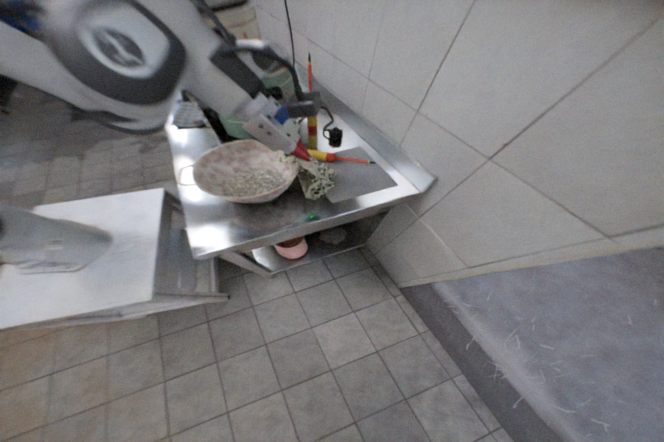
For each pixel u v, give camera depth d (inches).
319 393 28.51
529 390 28.26
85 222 23.44
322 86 25.77
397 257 30.74
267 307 34.75
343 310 34.32
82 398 28.62
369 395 28.30
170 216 25.87
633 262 37.94
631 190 8.38
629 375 28.98
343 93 23.43
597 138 8.53
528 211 12.11
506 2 9.04
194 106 26.76
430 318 33.37
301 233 23.08
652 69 6.82
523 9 8.70
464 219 16.51
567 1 7.67
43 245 17.24
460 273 19.93
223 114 11.14
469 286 36.07
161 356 31.23
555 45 8.39
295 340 32.05
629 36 6.92
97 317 26.53
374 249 37.83
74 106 9.95
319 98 11.09
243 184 18.04
